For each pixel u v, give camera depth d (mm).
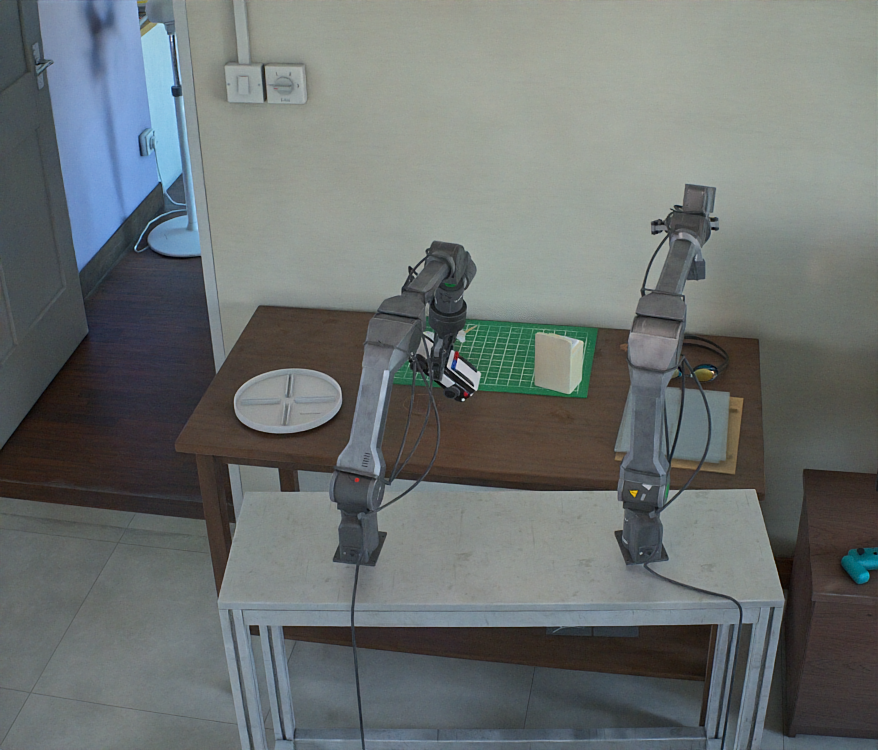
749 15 2690
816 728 2953
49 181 4262
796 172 2846
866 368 3054
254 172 3083
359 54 2890
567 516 2447
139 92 5281
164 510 3774
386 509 2480
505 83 2865
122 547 3631
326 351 3041
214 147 3068
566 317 3131
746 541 2367
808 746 2937
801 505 3280
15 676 3192
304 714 3081
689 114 2825
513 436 2729
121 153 5159
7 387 4065
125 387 4352
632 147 2888
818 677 2833
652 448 2230
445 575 2314
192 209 5241
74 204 4780
